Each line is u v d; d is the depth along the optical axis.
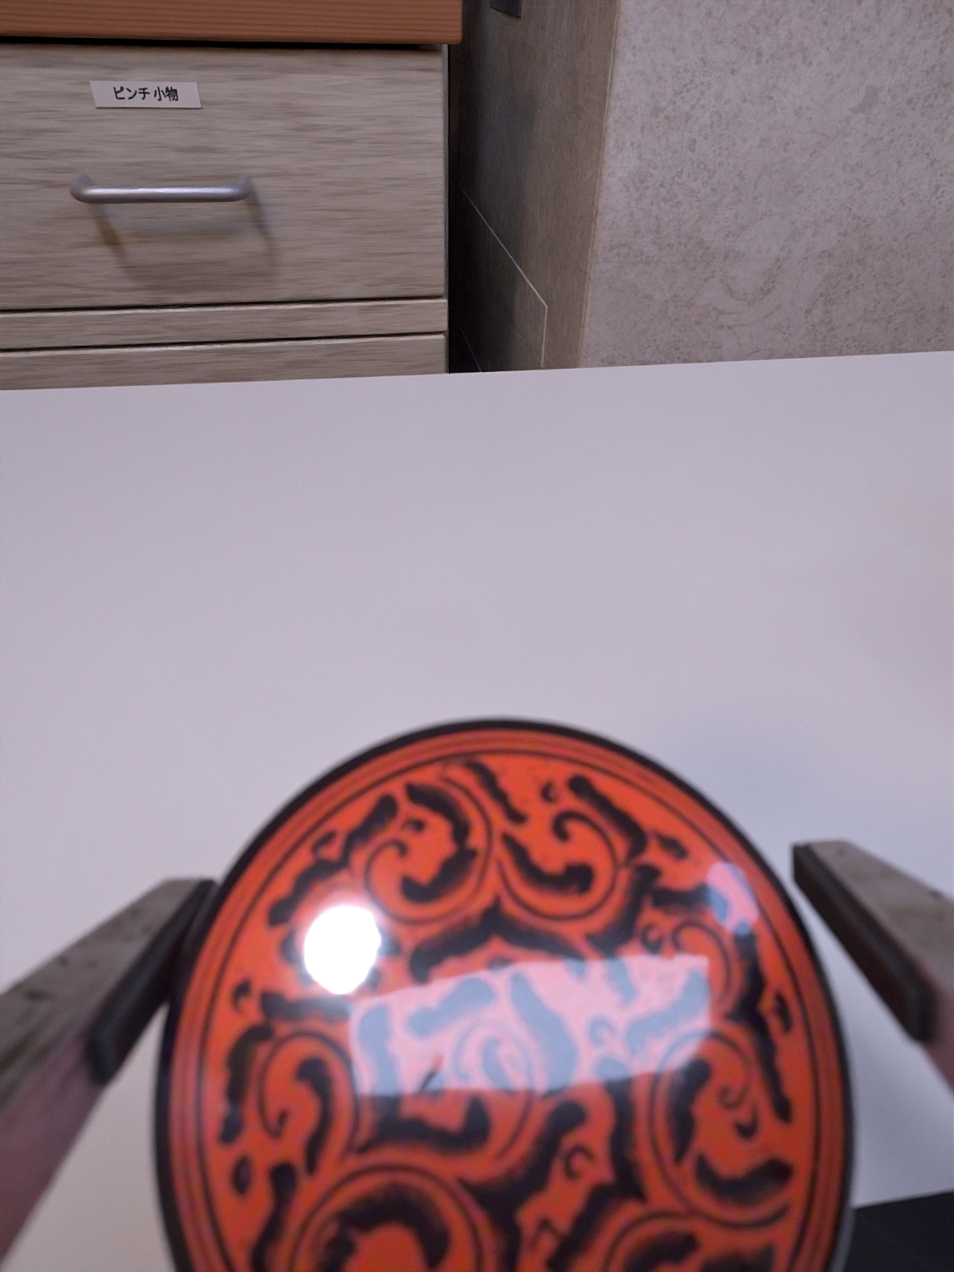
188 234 0.544
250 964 0.090
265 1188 0.081
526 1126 0.083
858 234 0.531
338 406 0.374
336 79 0.503
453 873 0.094
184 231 0.542
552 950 0.091
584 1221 0.081
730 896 0.097
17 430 0.348
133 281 0.556
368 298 0.602
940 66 0.475
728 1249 0.082
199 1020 0.088
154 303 0.568
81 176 0.507
